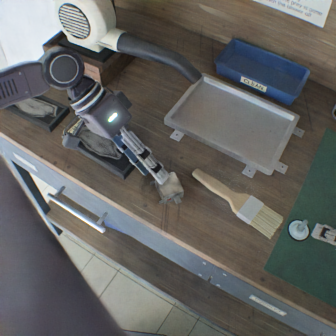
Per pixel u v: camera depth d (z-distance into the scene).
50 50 0.547
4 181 0.144
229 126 0.846
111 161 0.775
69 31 0.879
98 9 0.783
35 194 1.266
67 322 0.110
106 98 0.580
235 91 0.898
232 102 0.890
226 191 0.737
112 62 0.899
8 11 1.559
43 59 0.540
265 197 0.745
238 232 0.702
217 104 0.886
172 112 0.849
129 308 1.411
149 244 0.828
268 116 0.865
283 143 0.798
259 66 0.969
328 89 0.930
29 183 1.202
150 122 0.859
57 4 0.820
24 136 0.840
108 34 0.843
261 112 0.872
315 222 0.706
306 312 0.621
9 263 0.120
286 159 0.799
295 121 0.835
